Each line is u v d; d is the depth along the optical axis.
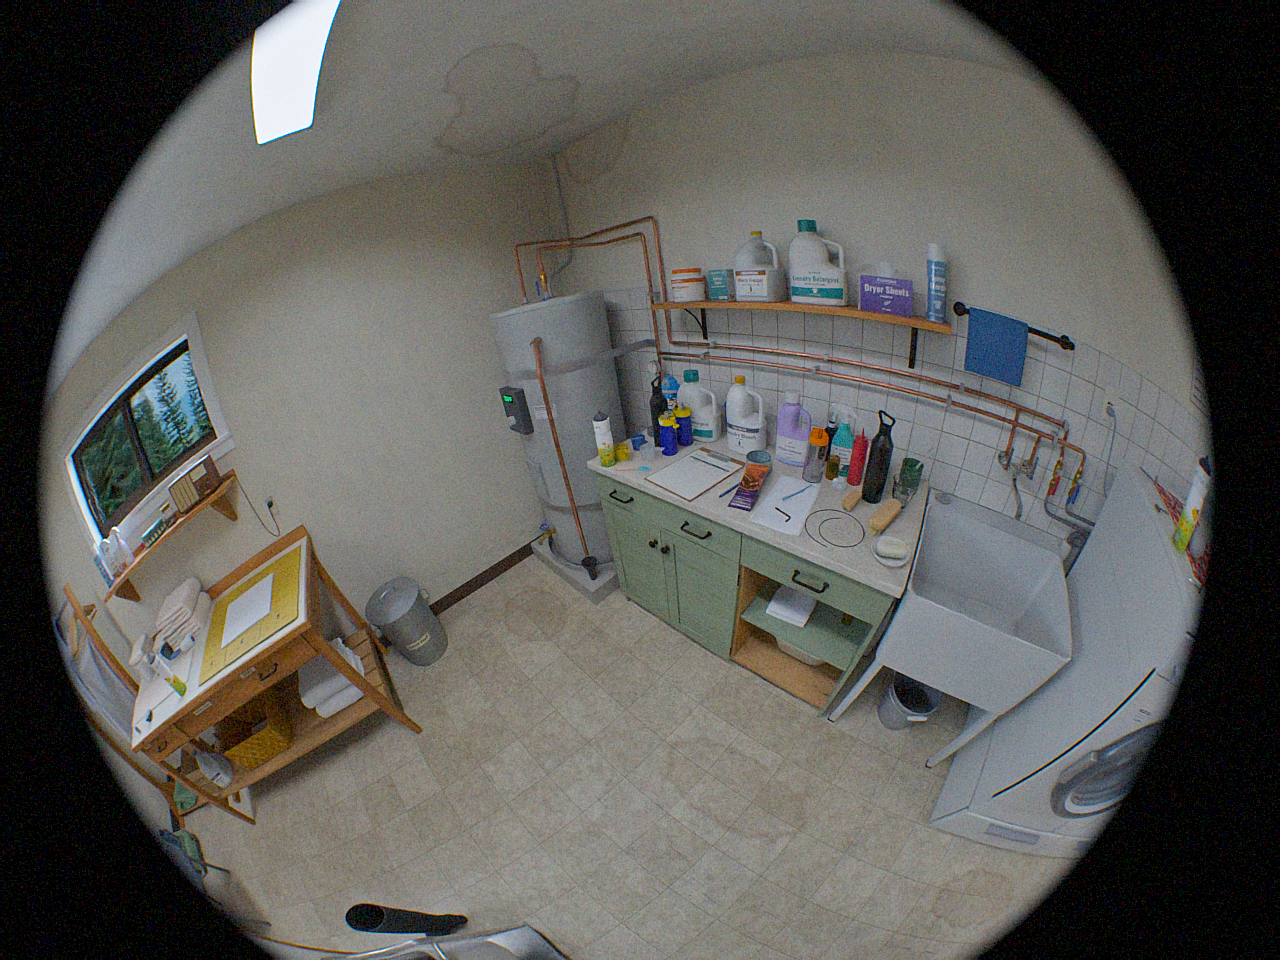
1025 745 0.364
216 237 0.518
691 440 1.466
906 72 0.277
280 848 0.479
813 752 1.058
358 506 1.513
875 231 0.754
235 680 0.625
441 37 0.283
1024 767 0.304
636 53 0.553
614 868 0.791
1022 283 0.461
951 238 0.578
